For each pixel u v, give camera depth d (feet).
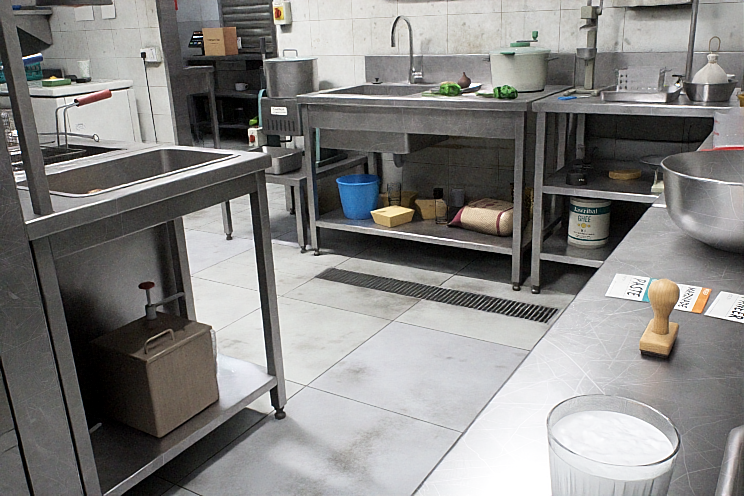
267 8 22.789
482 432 1.964
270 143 13.386
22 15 16.781
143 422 5.987
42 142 7.362
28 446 4.582
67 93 14.386
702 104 8.194
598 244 9.805
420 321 9.262
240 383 6.818
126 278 6.865
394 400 7.379
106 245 6.608
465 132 9.815
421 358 8.260
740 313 2.635
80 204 4.740
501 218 10.364
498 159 11.990
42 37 17.293
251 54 22.758
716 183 3.048
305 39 13.380
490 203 10.938
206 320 9.583
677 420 1.985
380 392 7.549
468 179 12.414
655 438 1.410
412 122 10.224
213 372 6.387
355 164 13.058
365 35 12.651
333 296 10.225
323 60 13.304
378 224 11.413
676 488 1.704
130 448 5.838
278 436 6.827
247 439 6.800
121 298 6.846
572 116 11.087
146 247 7.027
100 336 6.149
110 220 4.975
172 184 5.341
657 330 2.383
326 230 13.449
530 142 11.590
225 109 23.973
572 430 1.447
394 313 9.547
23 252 4.361
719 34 9.657
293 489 6.044
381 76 12.619
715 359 2.316
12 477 4.531
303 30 13.342
